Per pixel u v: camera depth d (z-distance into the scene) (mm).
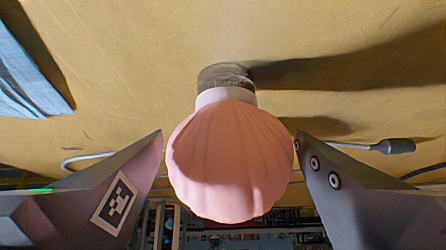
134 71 150
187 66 147
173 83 163
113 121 214
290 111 206
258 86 169
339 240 89
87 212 71
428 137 276
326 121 227
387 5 111
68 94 171
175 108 195
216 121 116
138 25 117
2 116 199
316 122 228
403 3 110
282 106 197
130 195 94
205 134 115
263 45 132
